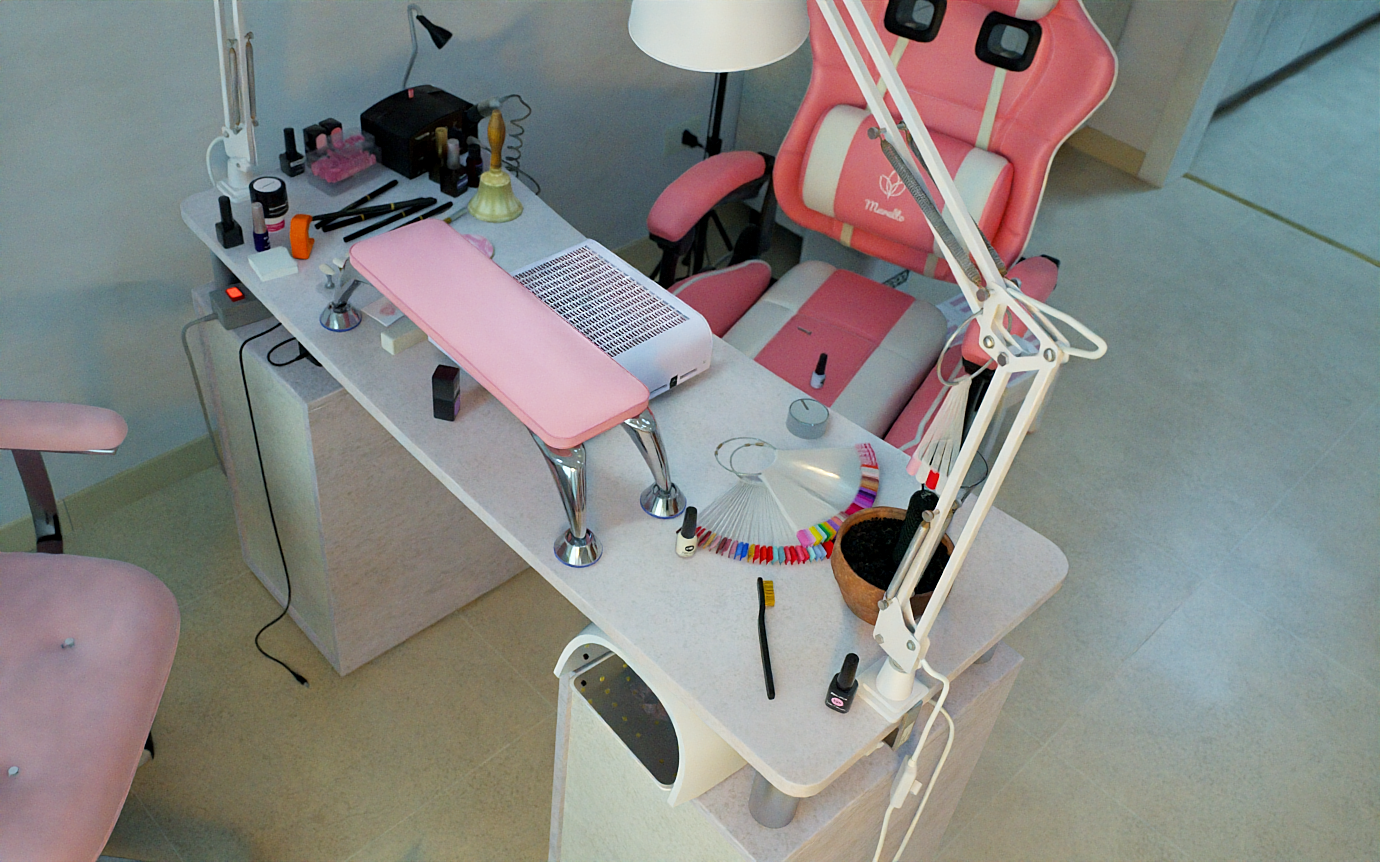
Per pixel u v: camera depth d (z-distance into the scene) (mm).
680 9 1085
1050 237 3398
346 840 1875
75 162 1922
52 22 1784
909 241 2118
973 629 1293
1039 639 2299
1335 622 2399
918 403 1912
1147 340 3065
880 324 2151
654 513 1370
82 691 1425
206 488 2402
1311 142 3991
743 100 3049
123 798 1391
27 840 1287
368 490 1868
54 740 1375
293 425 1779
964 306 2717
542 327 1378
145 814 1878
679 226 1985
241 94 1681
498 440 1448
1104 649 2295
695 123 2966
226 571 2250
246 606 2194
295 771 1956
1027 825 1999
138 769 1934
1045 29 1997
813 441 1496
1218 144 3921
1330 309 3247
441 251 1471
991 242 2118
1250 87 4219
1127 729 2161
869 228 2149
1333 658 2328
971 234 933
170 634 1547
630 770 1389
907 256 2229
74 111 1877
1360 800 2092
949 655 1263
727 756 1269
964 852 1952
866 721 1192
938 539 1102
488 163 1925
